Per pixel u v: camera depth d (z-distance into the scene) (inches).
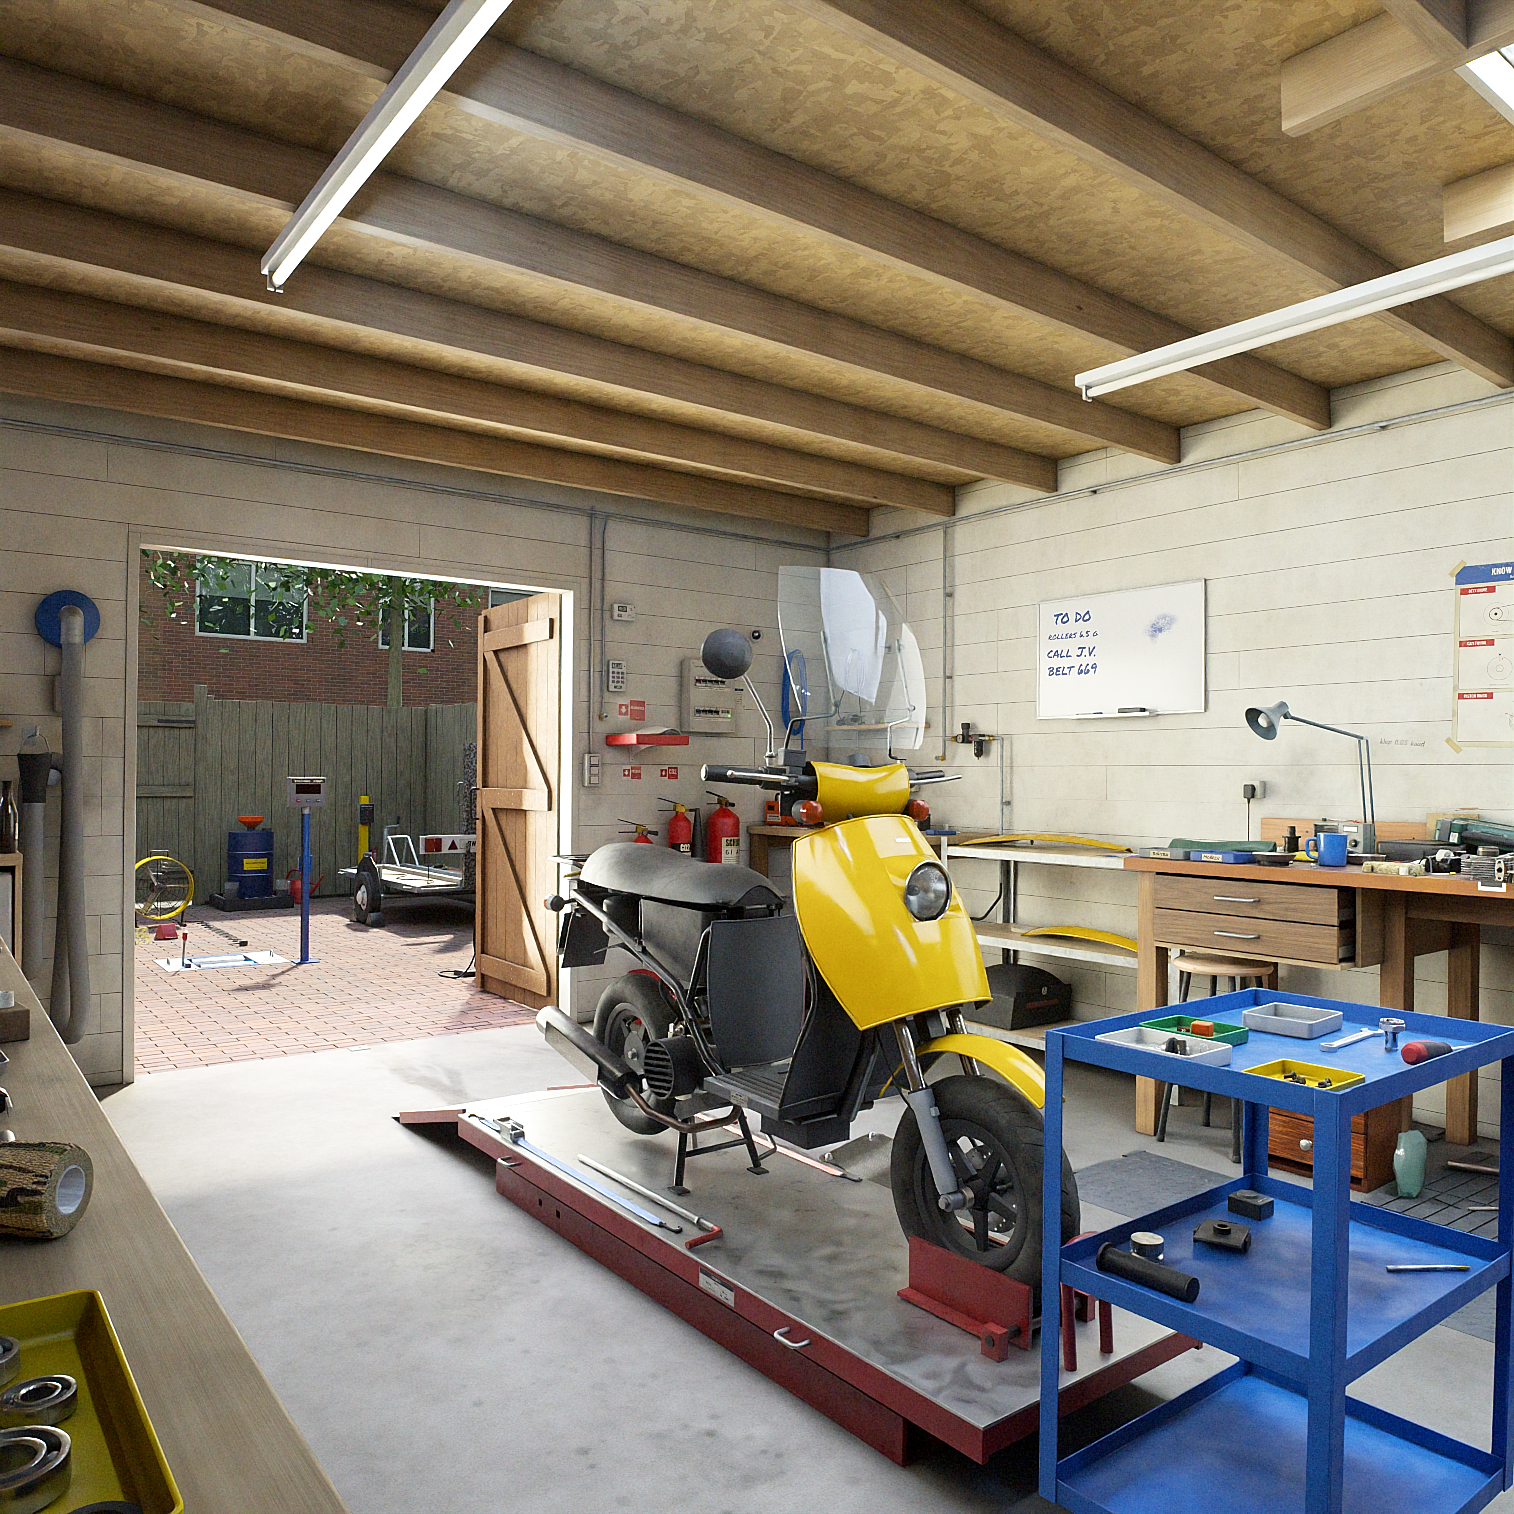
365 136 85.97
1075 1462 65.37
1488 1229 113.68
